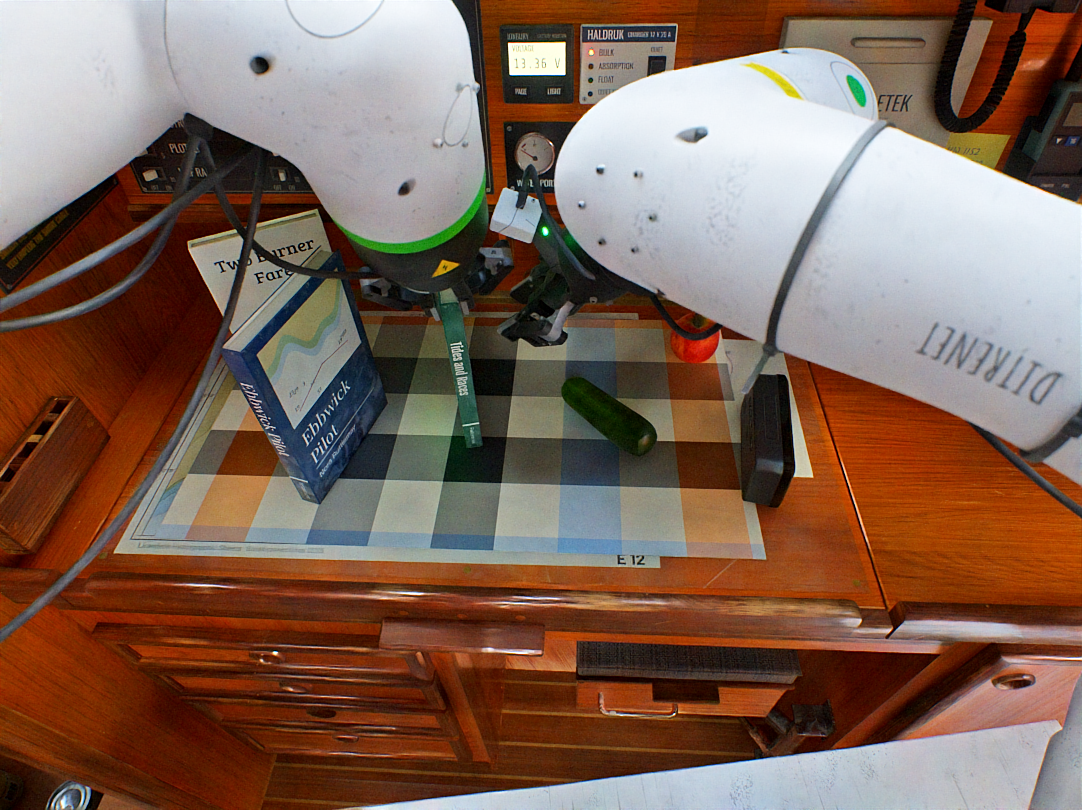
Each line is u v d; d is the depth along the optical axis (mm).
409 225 354
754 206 248
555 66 700
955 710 807
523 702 1364
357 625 726
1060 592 635
